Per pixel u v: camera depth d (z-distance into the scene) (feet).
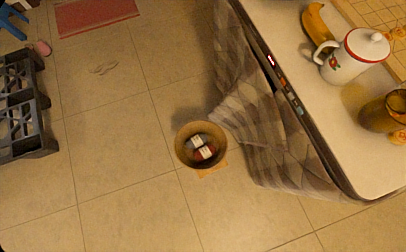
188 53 4.378
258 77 1.671
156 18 4.734
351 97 1.386
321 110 1.358
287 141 1.687
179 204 3.363
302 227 3.206
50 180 3.535
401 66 1.416
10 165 3.637
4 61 3.857
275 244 3.134
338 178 1.296
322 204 3.313
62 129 3.853
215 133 2.820
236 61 2.340
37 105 3.543
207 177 3.501
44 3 4.993
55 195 3.448
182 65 4.278
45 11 4.897
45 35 4.640
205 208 3.334
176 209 3.338
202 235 3.199
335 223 3.213
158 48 4.441
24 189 3.490
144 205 3.368
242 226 3.230
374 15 1.576
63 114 3.958
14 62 3.841
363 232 3.159
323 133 1.305
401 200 3.301
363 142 1.279
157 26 4.652
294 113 1.490
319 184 1.412
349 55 1.153
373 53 1.104
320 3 1.680
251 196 3.381
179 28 4.618
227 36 2.199
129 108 3.971
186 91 4.069
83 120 3.906
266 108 1.811
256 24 1.618
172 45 4.460
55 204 3.399
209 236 3.192
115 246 3.170
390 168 1.221
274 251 3.102
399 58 1.438
